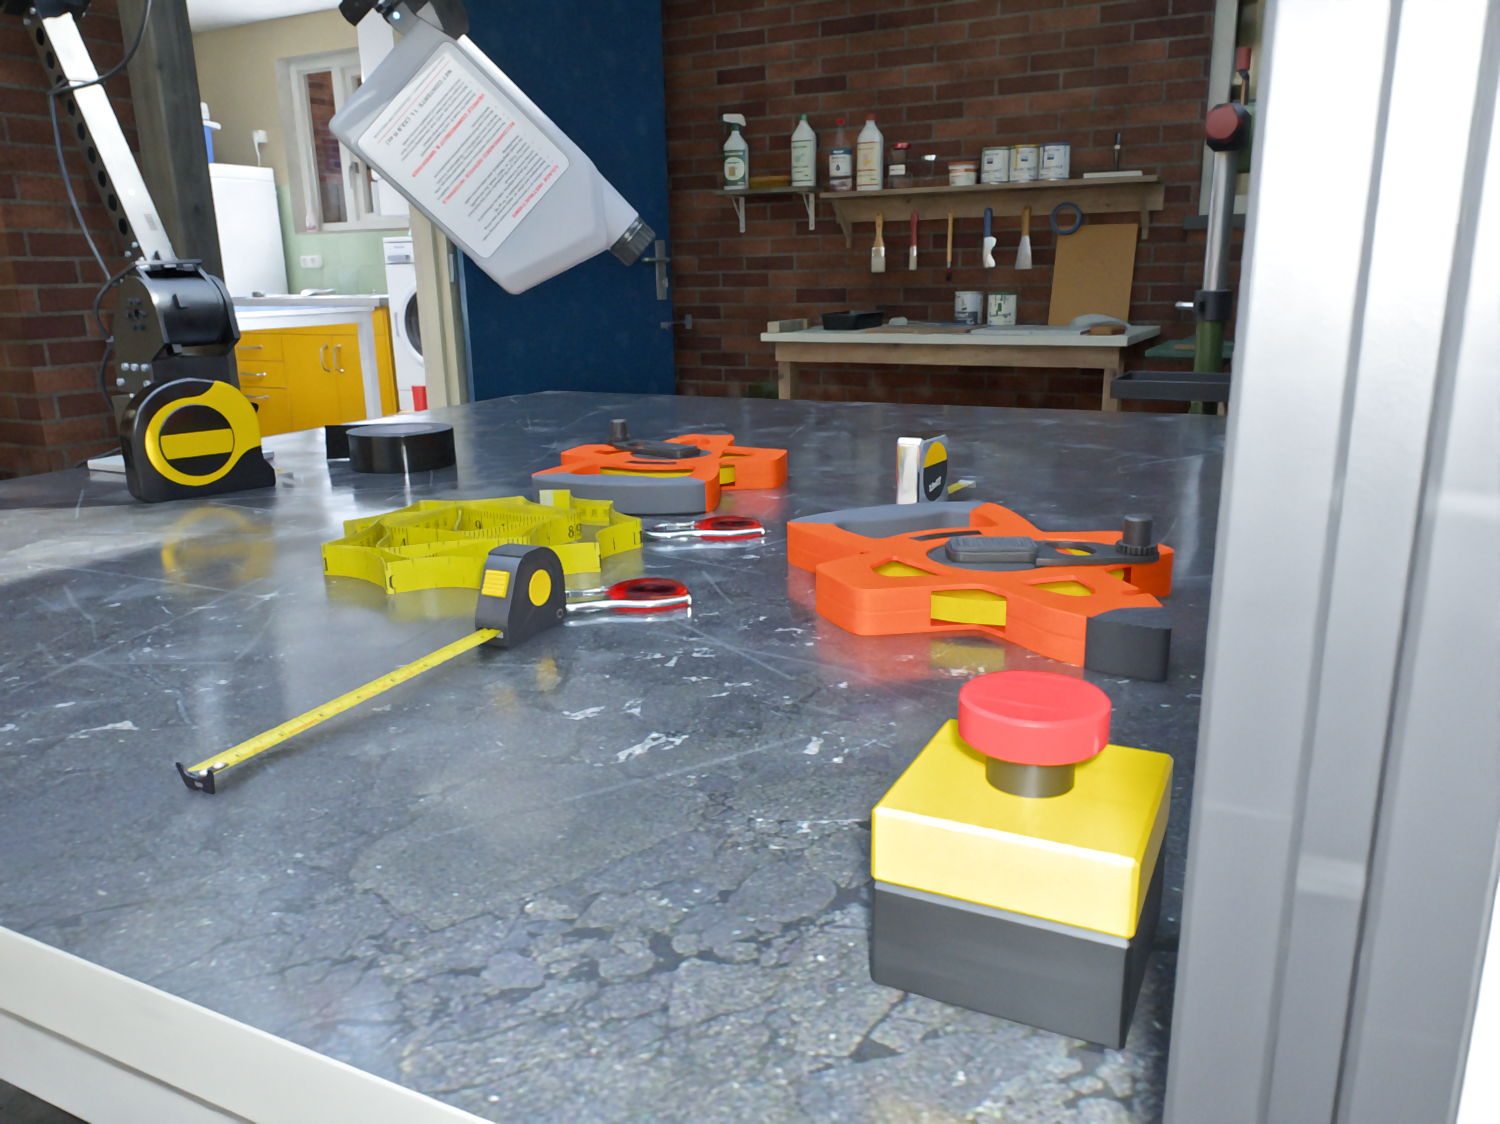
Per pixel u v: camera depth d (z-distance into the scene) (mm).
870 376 4281
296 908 352
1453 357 141
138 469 985
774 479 1013
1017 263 3869
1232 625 160
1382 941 161
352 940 334
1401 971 161
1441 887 156
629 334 4337
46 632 635
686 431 1385
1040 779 296
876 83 4002
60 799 430
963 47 3834
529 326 3984
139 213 1146
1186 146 3588
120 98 2734
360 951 329
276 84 6311
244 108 6470
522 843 390
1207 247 1837
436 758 460
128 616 663
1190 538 801
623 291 4279
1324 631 156
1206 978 175
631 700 518
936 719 489
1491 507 142
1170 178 3632
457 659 578
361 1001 306
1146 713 492
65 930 342
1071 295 3794
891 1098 267
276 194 6498
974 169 3815
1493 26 132
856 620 602
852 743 466
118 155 1151
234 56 6409
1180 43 3526
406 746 472
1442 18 140
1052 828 282
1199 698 507
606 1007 302
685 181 4448
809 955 323
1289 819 163
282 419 6095
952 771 315
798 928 336
